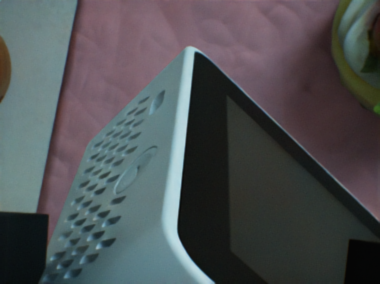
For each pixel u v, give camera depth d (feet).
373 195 1.237
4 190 1.461
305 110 1.277
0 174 1.465
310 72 1.275
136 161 0.430
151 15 1.371
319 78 1.270
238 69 1.316
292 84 1.285
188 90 0.479
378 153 1.236
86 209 0.441
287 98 1.287
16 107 1.457
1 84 1.337
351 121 1.252
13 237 0.361
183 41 1.350
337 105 1.260
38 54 1.444
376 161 1.237
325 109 1.266
